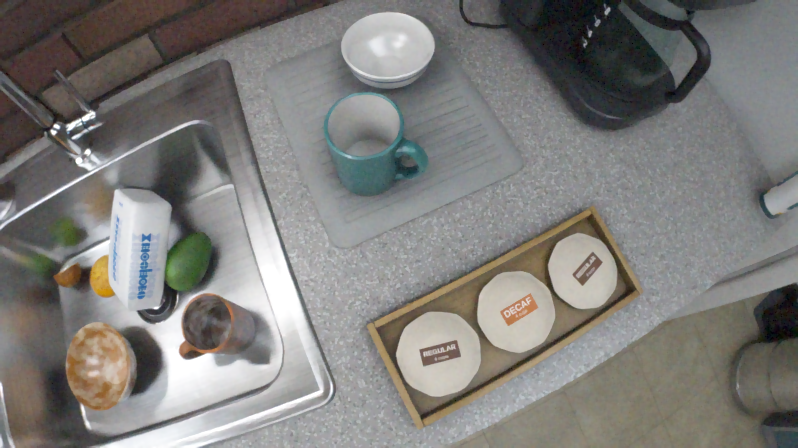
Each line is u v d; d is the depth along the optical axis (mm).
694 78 394
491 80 549
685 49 603
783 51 414
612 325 435
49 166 510
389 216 478
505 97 539
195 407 558
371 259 464
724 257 460
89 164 509
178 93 546
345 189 489
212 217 664
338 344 432
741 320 1299
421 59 529
